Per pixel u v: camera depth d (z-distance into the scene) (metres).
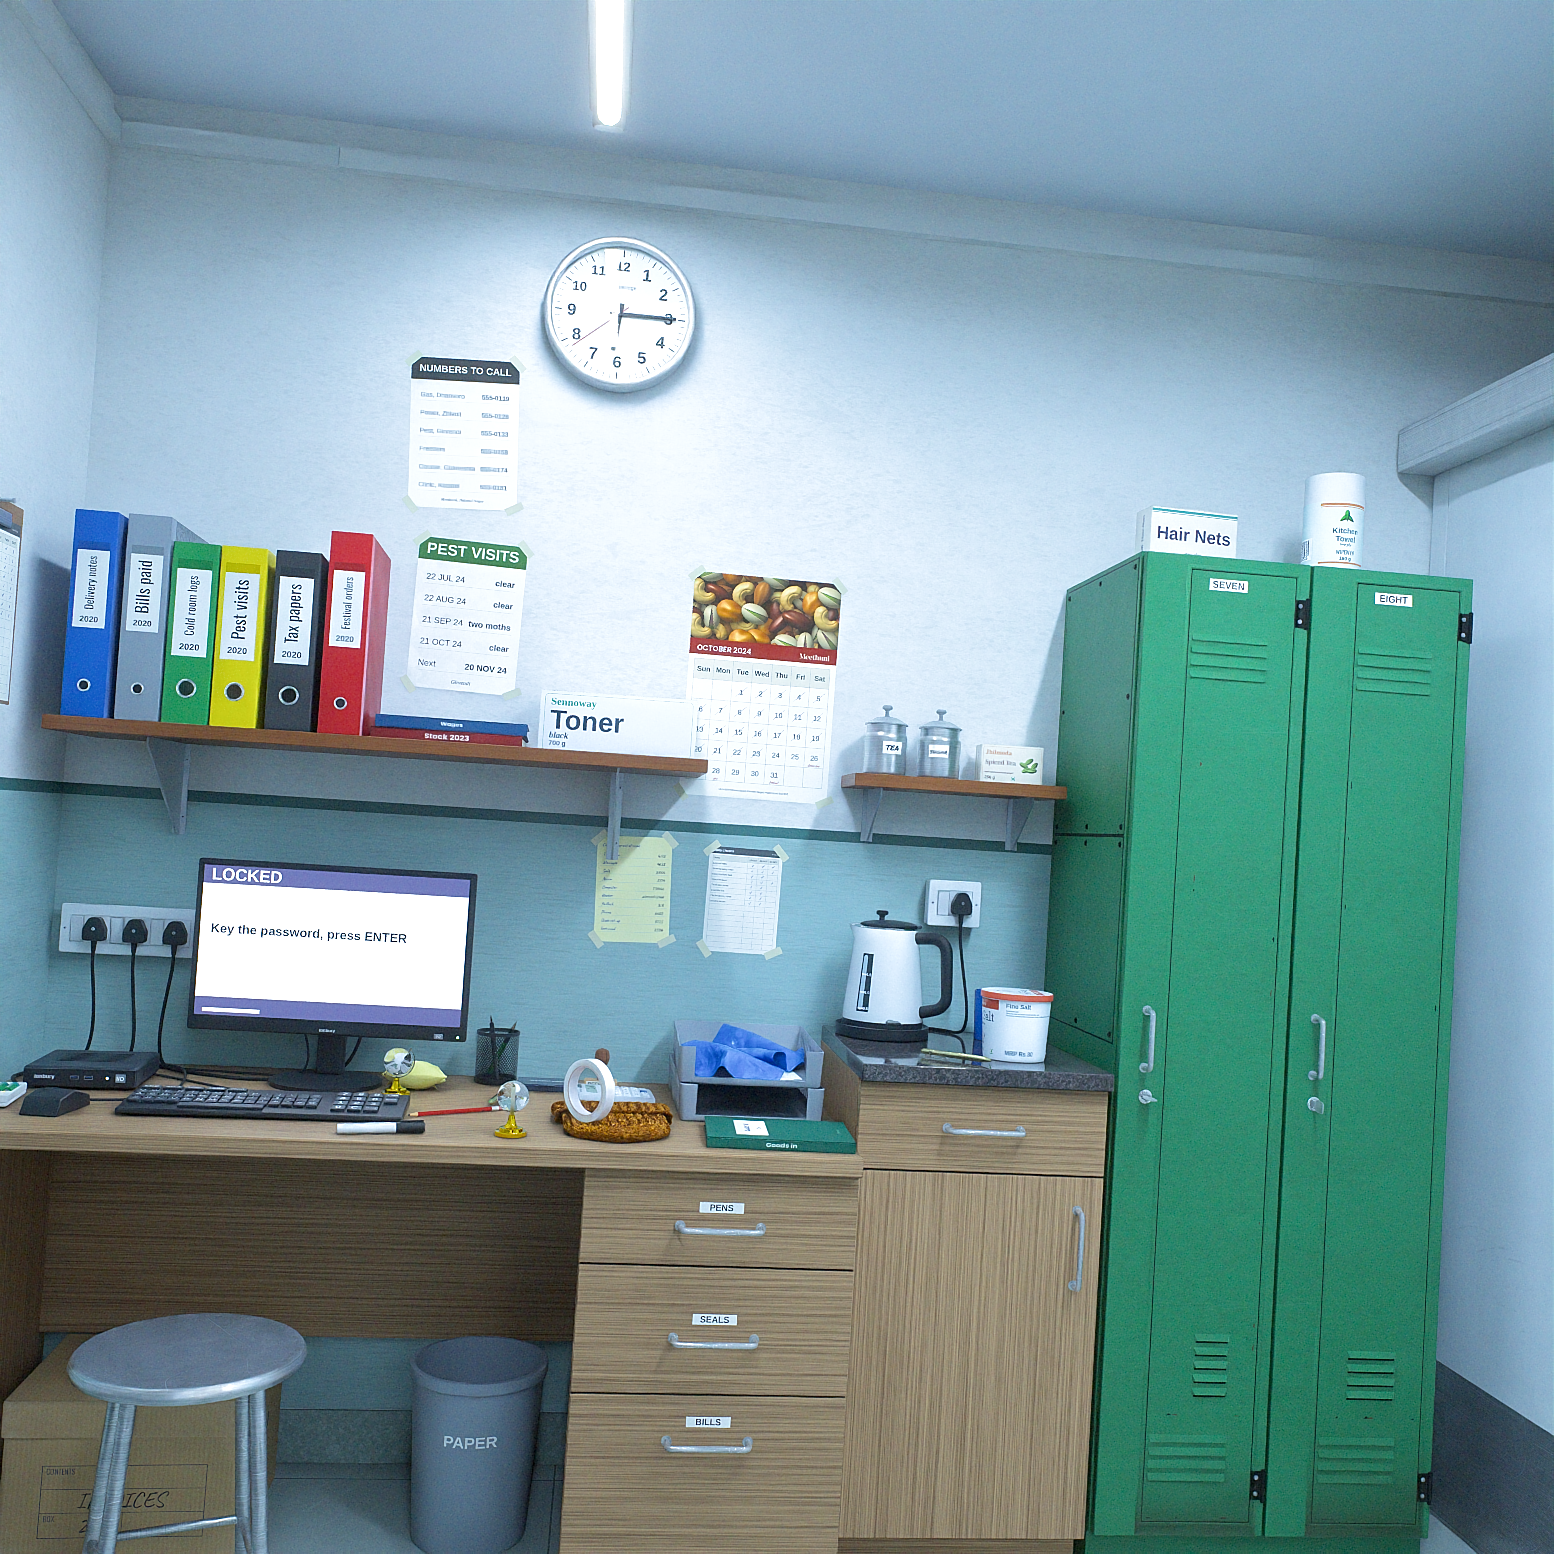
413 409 2.883
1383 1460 2.596
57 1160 2.736
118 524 2.552
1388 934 2.619
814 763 2.964
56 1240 2.733
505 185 2.890
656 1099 2.726
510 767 2.891
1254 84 2.533
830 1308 2.333
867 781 2.805
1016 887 3.010
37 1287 2.702
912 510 3.001
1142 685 2.573
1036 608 3.028
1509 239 3.082
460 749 2.605
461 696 2.883
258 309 2.852
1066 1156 2.528
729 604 2.950
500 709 2.891
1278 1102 2.587
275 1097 2.416
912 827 2.986
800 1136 2.383
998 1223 2.511
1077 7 2.336
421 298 2.890
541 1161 2.263
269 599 2.622
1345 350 3.122
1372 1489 2.592
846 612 2.980
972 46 2.467
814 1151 2.353
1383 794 2.623
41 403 2.573
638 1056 2.909
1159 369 3.071
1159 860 2.570
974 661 3.010
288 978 2.661
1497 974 2.791
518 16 2.463
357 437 2.869
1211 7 2.314
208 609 2.566
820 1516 2.324
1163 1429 2.549
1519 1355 2.654
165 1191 2.758
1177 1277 2.558
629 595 2.927
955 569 3.009
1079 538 3.042
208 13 2.517
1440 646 2.642
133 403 2.820
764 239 2.976
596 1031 2.900
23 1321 2.645
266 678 2.640
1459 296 3.146
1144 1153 2.556
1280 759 2.601
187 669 2.559
